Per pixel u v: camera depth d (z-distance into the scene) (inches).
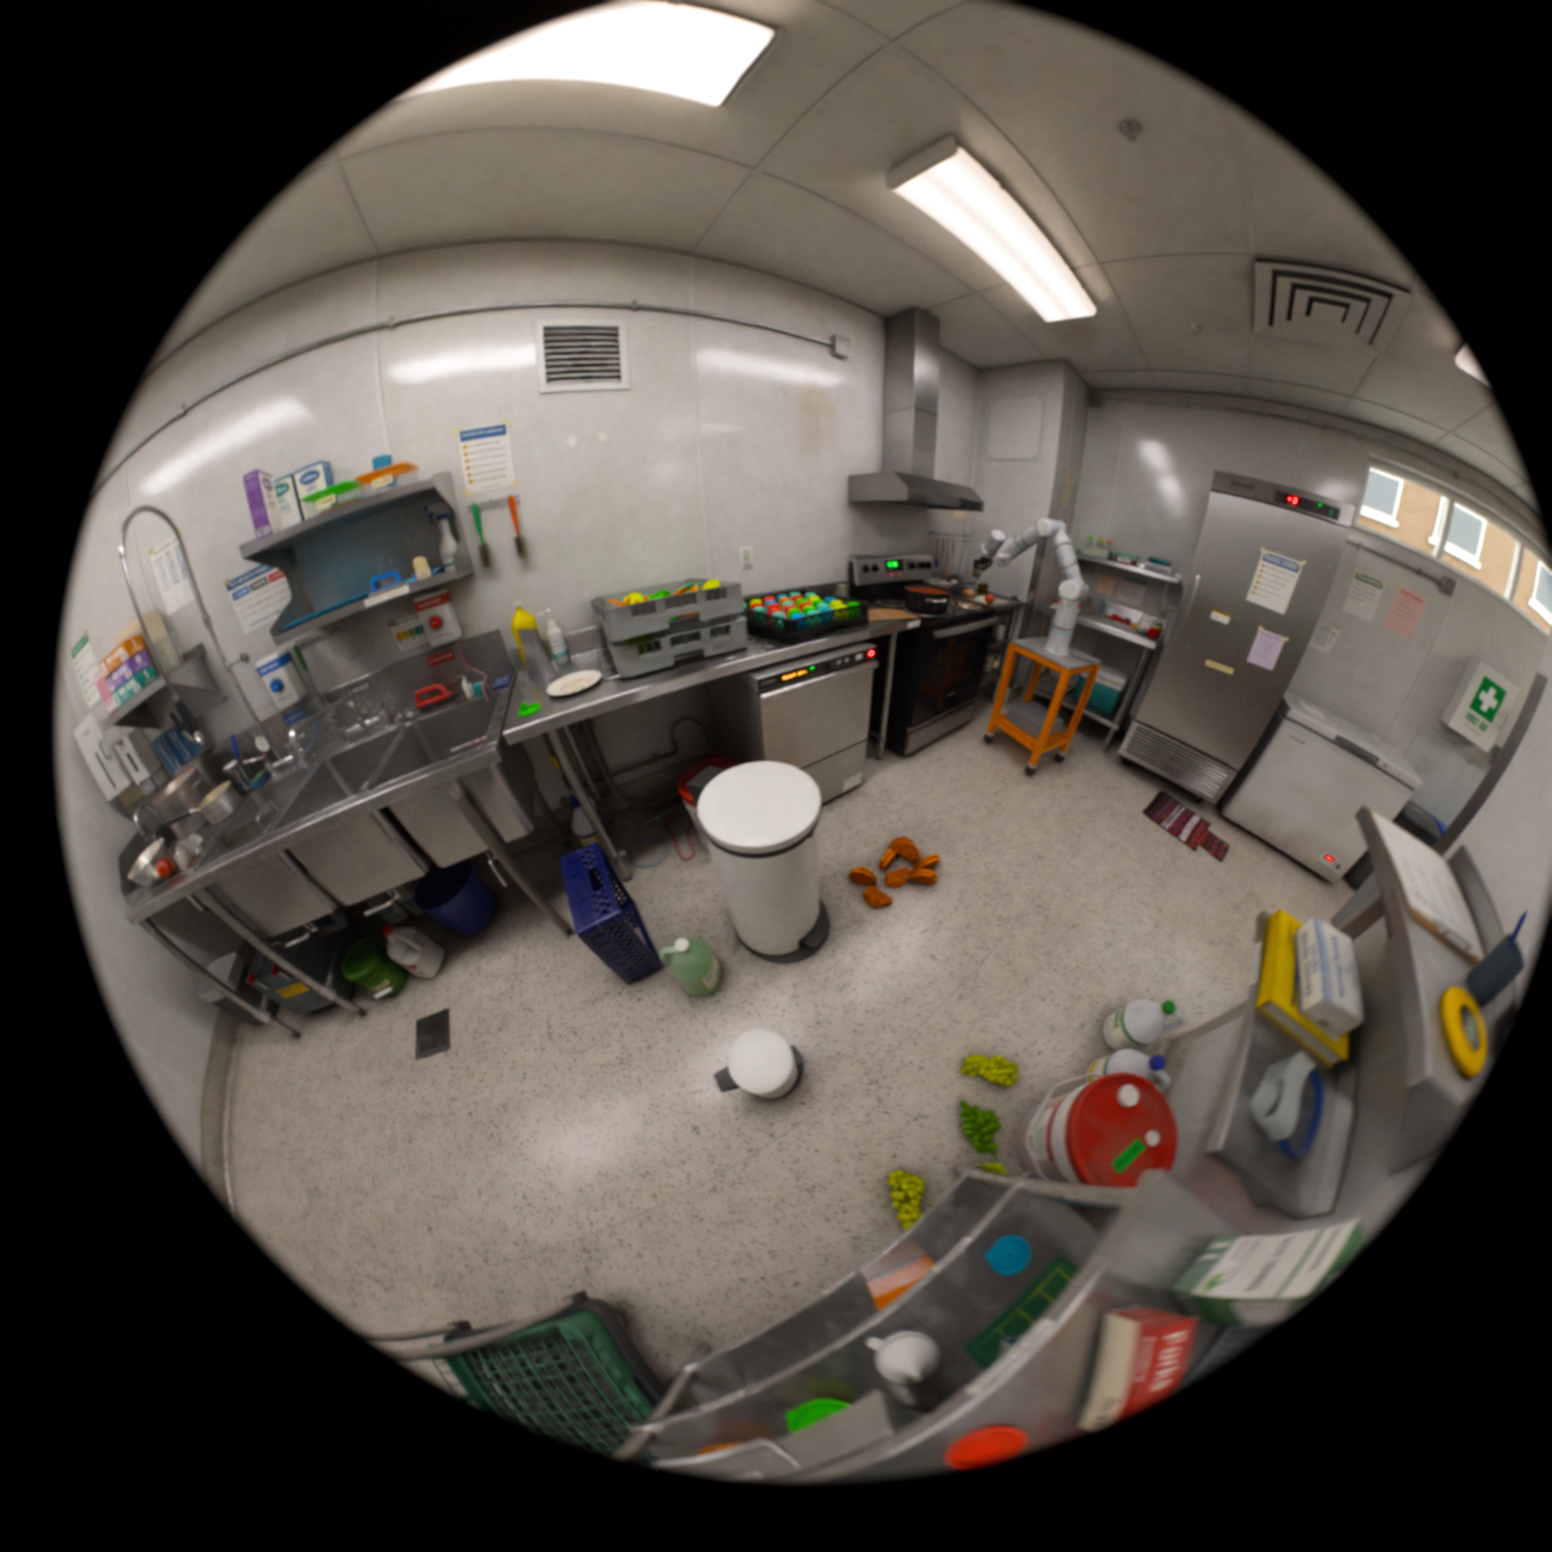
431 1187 13.23
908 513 84.14
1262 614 42.92
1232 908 43.07
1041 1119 23.28
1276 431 35.05
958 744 93.81
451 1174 15.72
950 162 12.59
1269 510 34.95
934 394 60.41
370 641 33.10
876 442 68.87
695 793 42.14
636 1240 16.31
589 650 55.92
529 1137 23.01
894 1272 12.73
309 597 24.47
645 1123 27.66
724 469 55.18
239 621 17.25
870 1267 13.56
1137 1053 25.08
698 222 24.24
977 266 32.06
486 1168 18.12
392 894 29.27
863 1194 22.25
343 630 29.61
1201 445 51.75
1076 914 49.75
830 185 19.08
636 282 30.37
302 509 18.49
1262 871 47.48
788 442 58.76
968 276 35.14
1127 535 78.57
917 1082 32.57
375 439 22.47
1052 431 67.58
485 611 43.25
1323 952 10.59
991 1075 31.25
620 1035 36.41
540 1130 24.11
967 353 64.23
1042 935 47.63
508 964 41.87
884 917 53.17
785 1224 19.63
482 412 29.98
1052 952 44.94
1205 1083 17.75
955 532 97.83
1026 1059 32.84
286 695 24.39
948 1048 35.71
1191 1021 30.33
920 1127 28.03
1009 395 70.93
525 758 47.12
